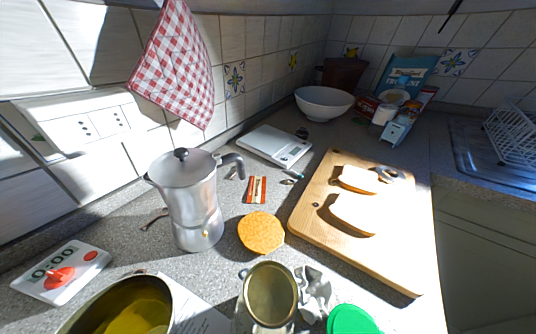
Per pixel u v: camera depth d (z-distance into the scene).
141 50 0.364
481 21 0.832
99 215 0.411
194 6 0.426
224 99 0.590
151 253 0.365
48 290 0.306
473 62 0.884
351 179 0.518
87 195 0.385
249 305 0.207
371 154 0.673
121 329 0.247
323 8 0.945
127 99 0.340
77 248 0.349
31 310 0.307
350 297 0.331
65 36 0.291
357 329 0.290
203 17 0.440
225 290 0.325
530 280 0.683
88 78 0.322
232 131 0.675
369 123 0.835
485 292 0.775
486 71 0.881
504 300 0.757
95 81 0.329
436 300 0.343
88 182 0.377
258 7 0.582
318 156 0.645
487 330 0.846
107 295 0.216
